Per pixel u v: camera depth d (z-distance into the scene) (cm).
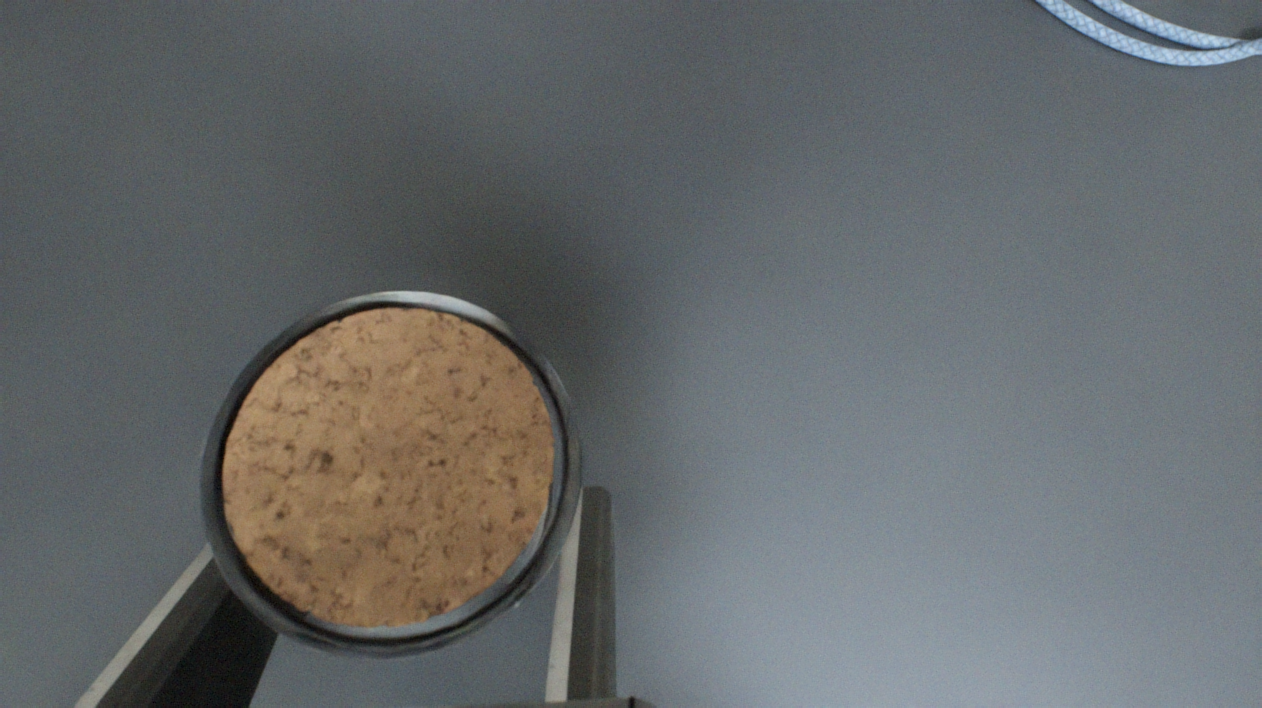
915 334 22.2
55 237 19.1
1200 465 22.6
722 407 20.7
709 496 20.0
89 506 17.7
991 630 20.3
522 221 21.2
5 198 19.2
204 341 19.0
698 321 21.3
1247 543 22.2
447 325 11.7
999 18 25.8
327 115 21.1
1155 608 21.2
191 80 20.7
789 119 23.4
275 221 20.1
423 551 10.7
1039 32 25.9
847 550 20.3
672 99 22.9
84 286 18.9
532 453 11.3
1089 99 25.5
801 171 23.0
